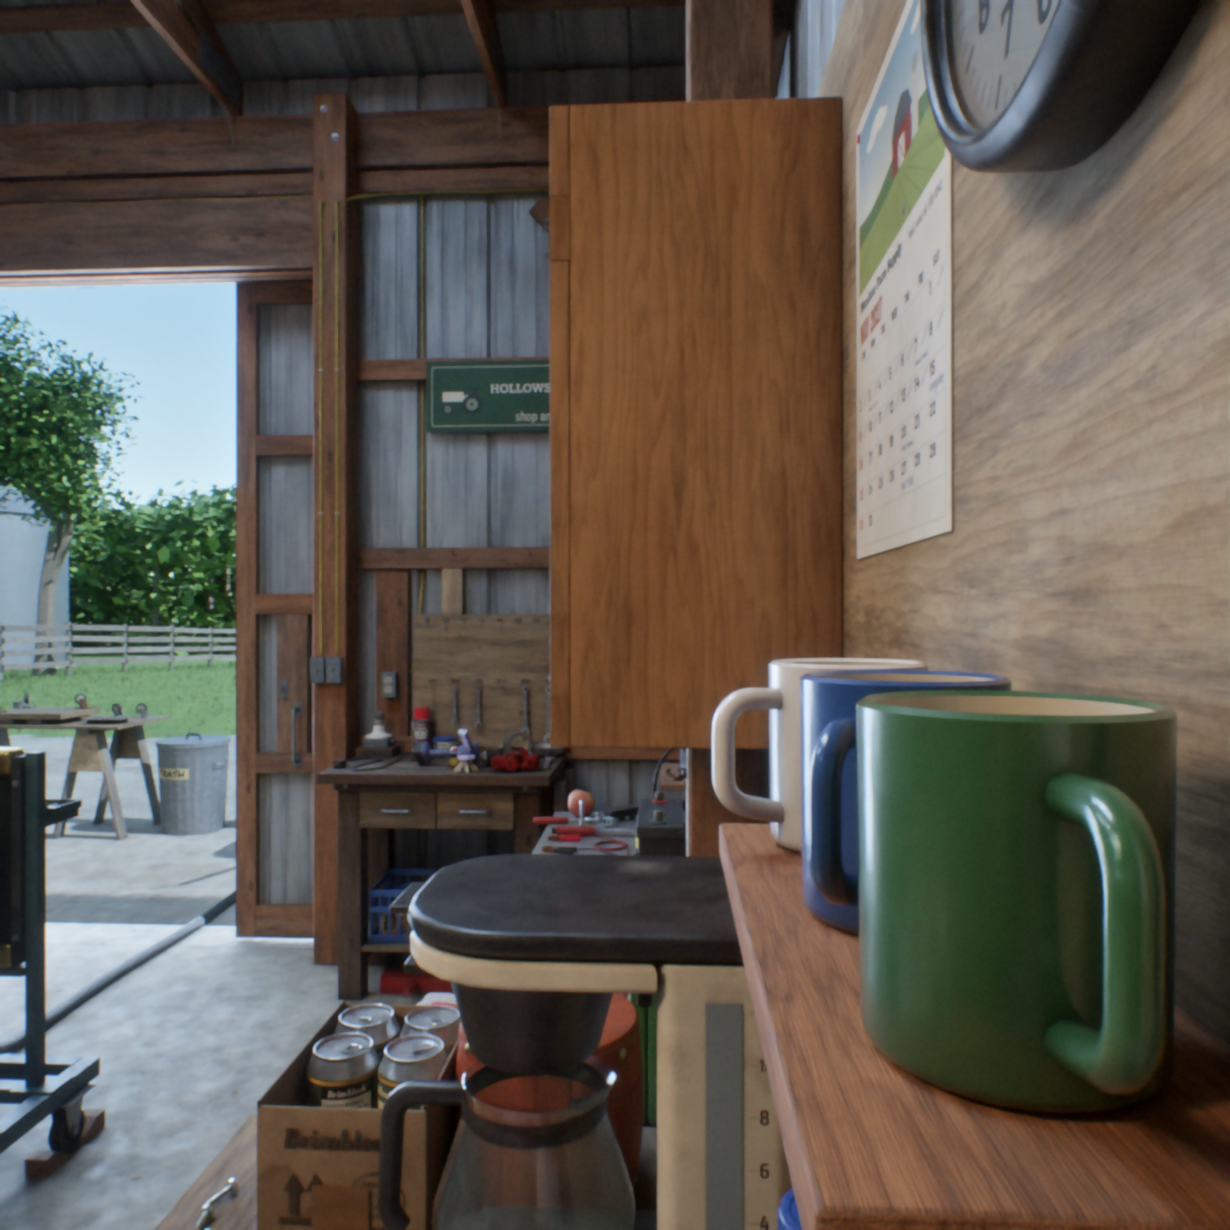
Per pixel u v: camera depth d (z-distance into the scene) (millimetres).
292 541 4116
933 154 556
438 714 3936
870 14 734
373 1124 771
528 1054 625
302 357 4116
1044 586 396
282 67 4047
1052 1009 221
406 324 4006
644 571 862
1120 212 329
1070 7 288
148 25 3805
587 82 3964
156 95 4076
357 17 3754
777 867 450
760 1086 567
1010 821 223
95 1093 2798
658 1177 580
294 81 4039
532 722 3912
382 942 3515
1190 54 285
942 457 538
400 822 3448
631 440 863
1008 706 294
